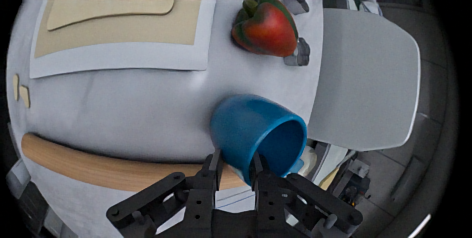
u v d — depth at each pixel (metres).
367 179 1.270
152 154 0.167
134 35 0.108
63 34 0.056
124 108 0.136
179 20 0.124
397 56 0.117
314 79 0.273
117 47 0.104
